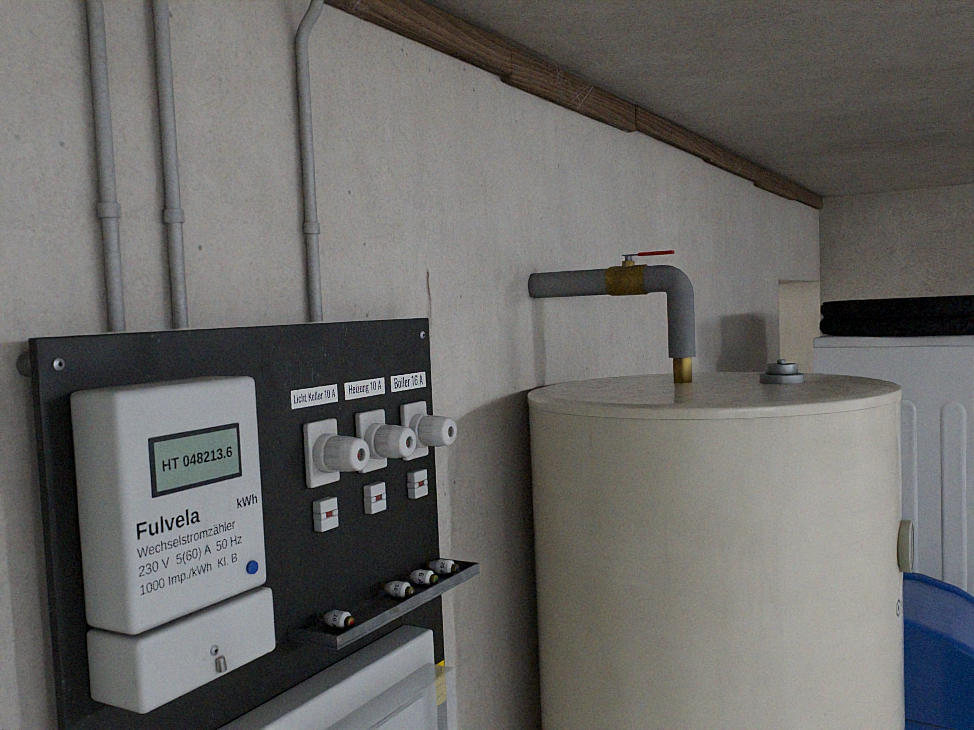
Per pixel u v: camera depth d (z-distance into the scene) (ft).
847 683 4.267
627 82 6.240
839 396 4.254
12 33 2.673
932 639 6.092
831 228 14.078
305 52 3.698
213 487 2.849
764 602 4.148
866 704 4.338
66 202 2.824
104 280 2.942
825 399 4.189
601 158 6.561
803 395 4.303
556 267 5.897
